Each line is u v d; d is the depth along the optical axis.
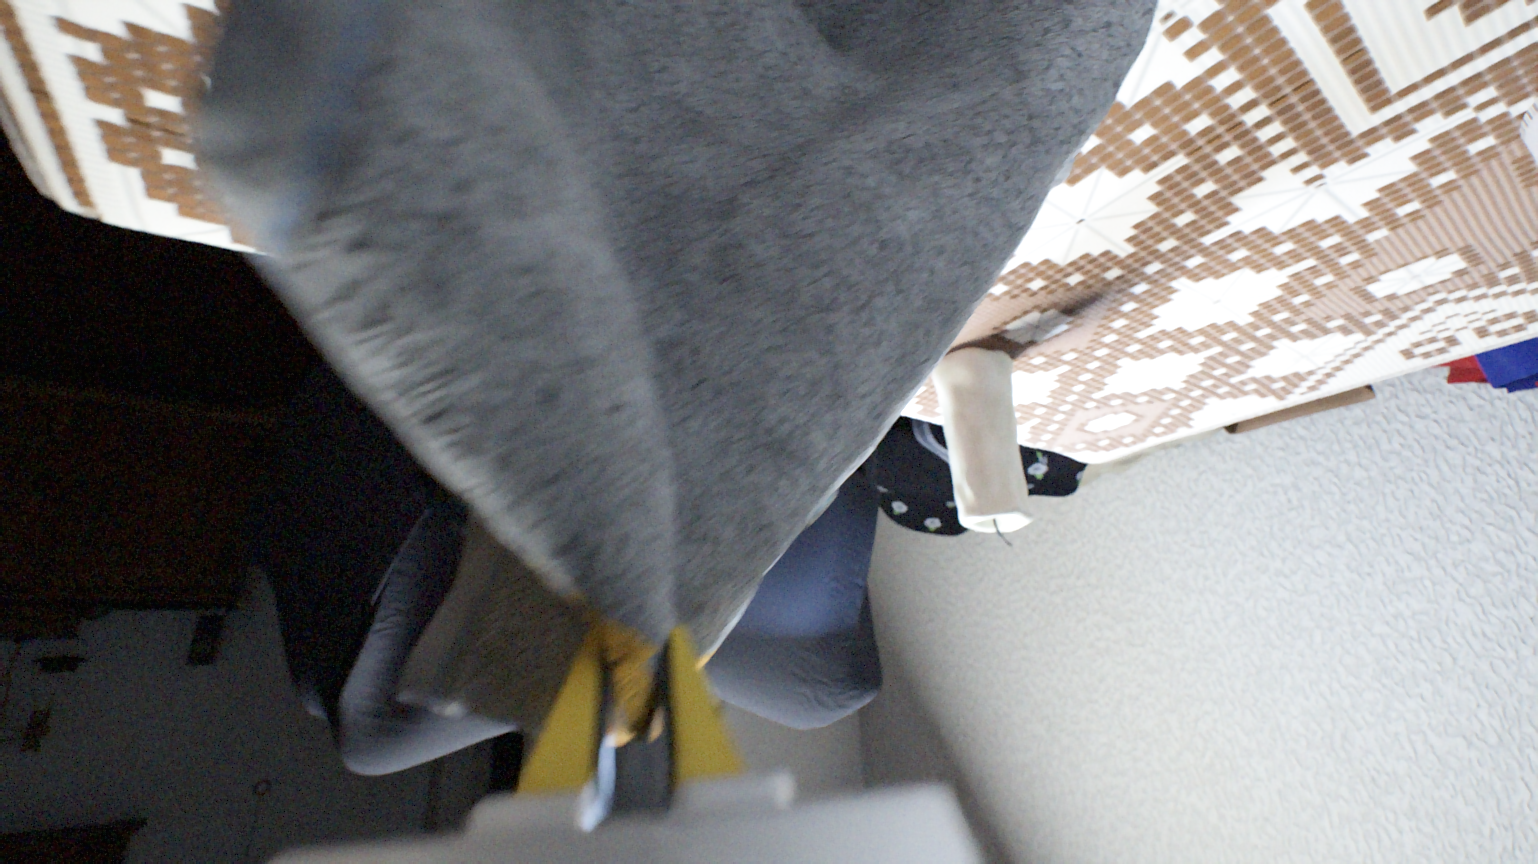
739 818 0.057
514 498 0.078
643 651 0.098
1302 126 0.244
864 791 1.474
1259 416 0.807
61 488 1.759
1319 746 0.825
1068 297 0.354
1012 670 1.214
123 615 1.991
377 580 0.447
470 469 0.075
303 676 0.464
